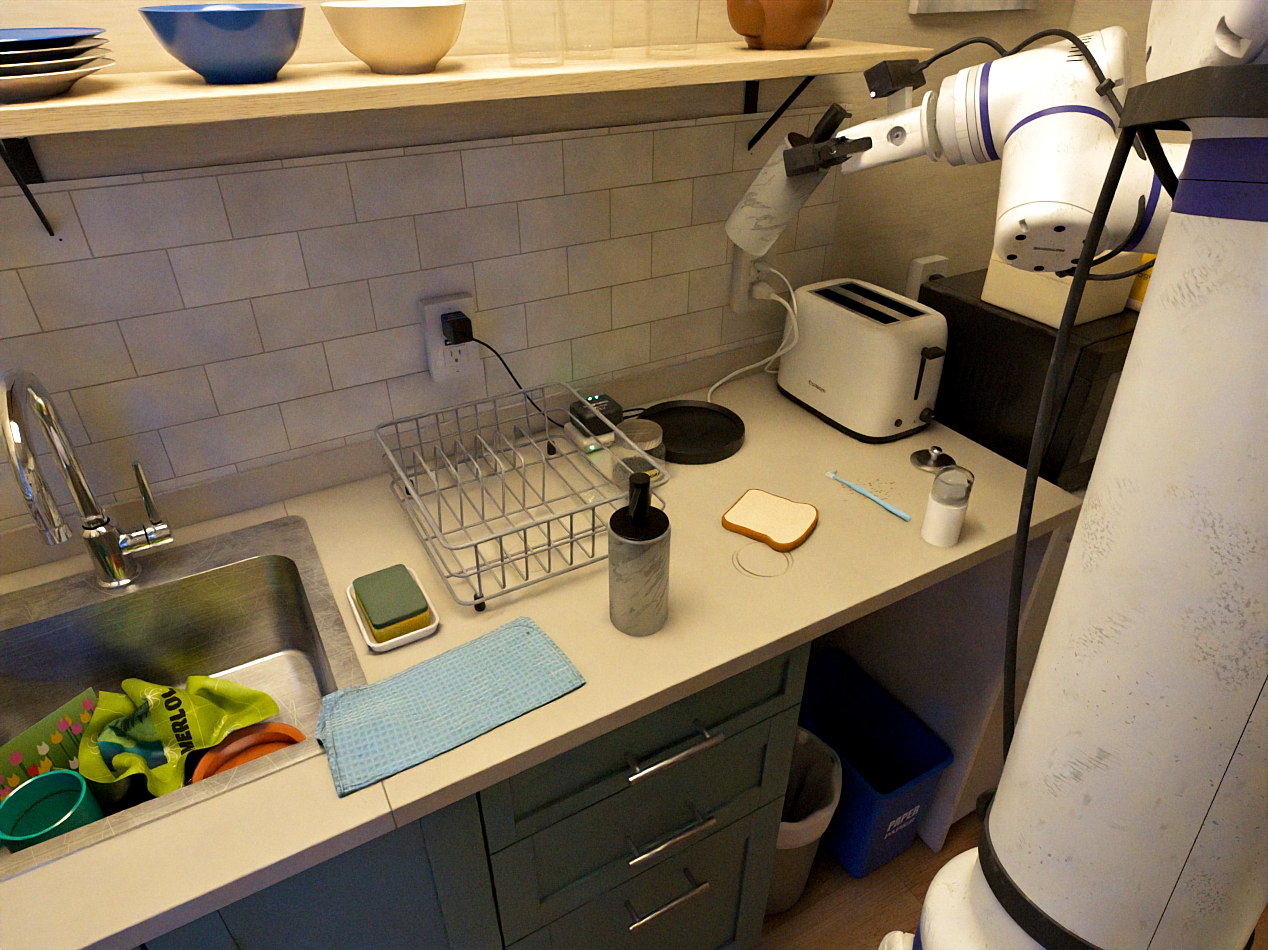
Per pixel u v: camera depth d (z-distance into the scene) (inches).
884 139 34.88
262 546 41.85
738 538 42.47
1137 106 12.23
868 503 45.20
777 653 36.73
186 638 41.18
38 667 38.14
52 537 29.71
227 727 37.42
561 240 46.70
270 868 27.25
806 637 37.32
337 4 33.39
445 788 29.76
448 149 41.10
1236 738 12.10
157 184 35.63
